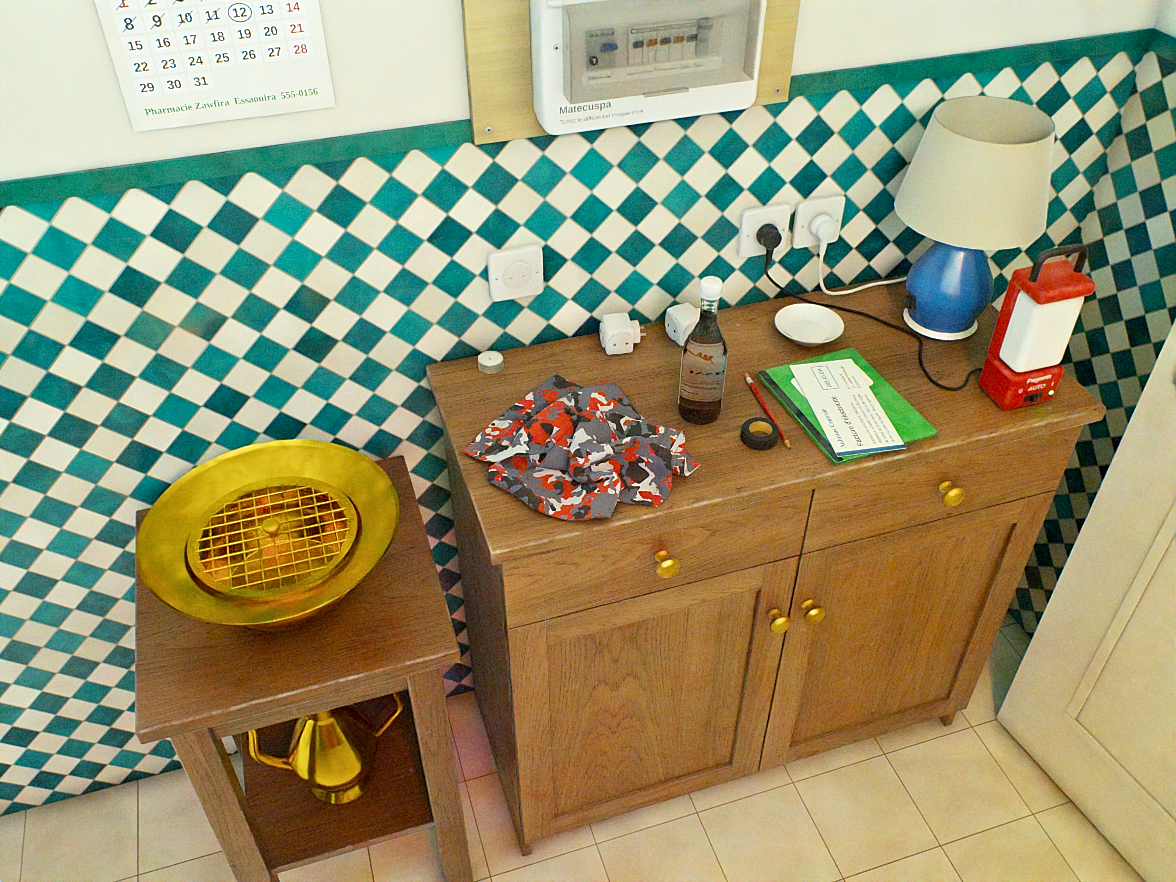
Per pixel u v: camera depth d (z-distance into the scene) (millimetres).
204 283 1400
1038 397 1498
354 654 1366
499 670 1618
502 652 1529
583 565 1393
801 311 1676
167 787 1990
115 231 1317
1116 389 1866
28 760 1874
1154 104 1659
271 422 1576
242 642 1380
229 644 1378
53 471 1510
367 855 1888
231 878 1855
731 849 1898
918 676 1902
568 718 1628
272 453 1492
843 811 1955
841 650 1758
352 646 1376
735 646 1648
